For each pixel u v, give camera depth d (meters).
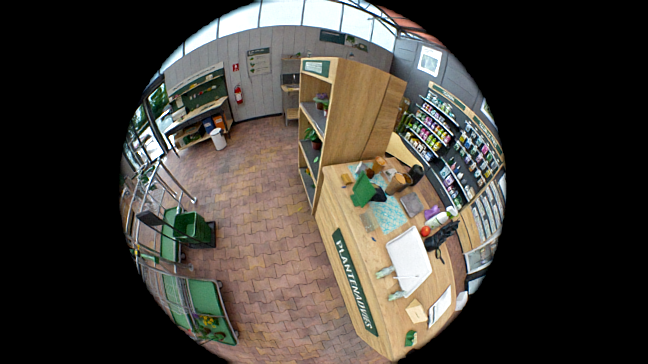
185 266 0.826
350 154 0.874
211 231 1.262
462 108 0.874
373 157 0.980
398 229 0.597
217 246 1.212
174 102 1.314
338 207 0.698
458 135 1.285
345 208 0.658
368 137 0.792
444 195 1.751
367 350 0.477
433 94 1.412
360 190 0.634
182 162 1.980
